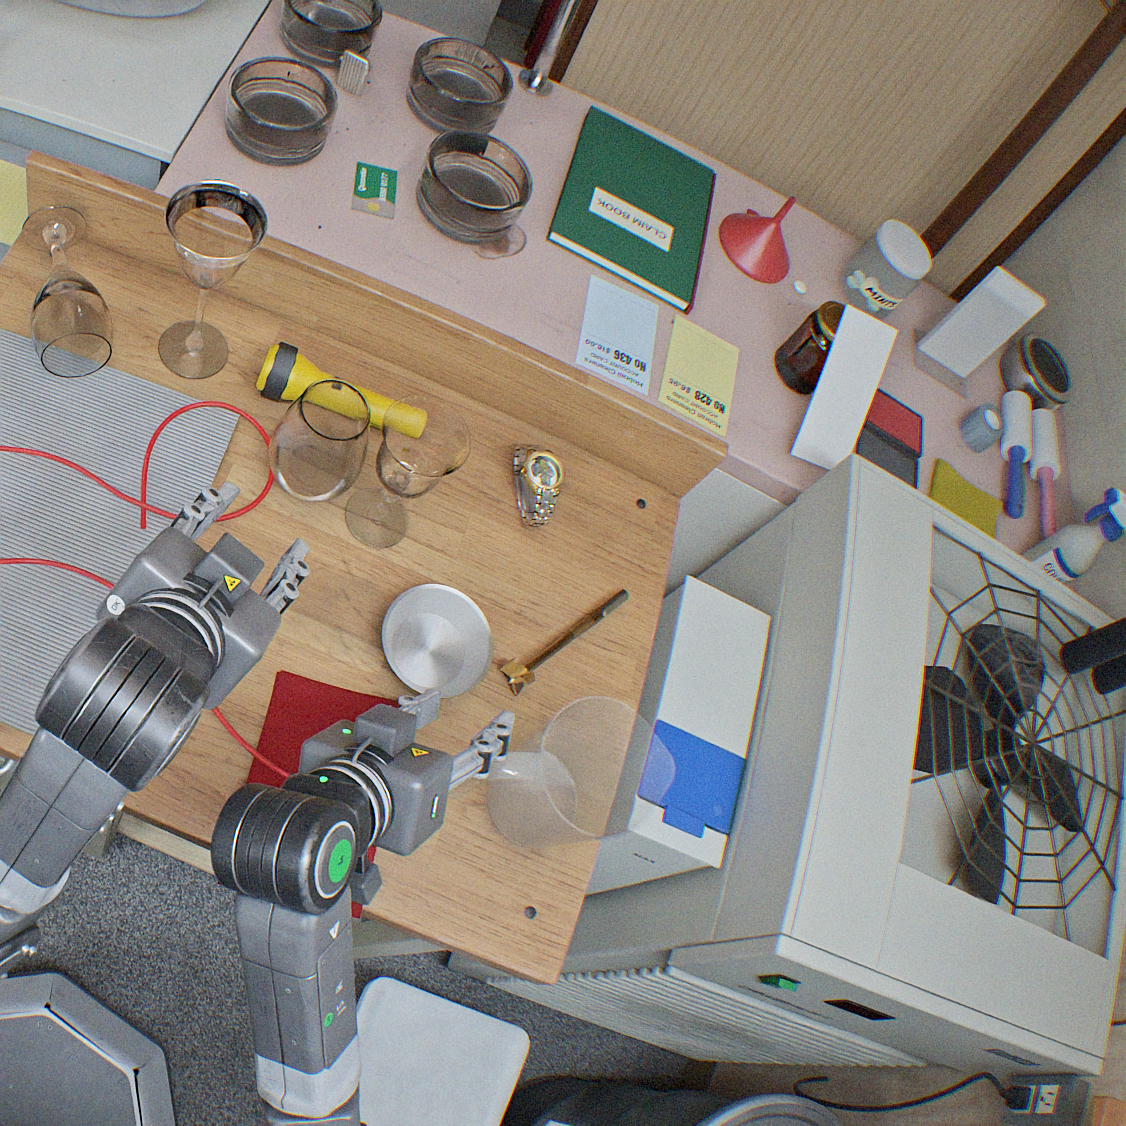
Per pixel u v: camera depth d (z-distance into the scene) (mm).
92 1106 1354
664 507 1026
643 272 1177
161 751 509
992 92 1197
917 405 1151
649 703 1005
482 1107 1418
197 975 1671
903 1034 815
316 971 597
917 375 1171
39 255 1124
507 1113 1496
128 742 516
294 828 577
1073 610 884
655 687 1006
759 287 1209
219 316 1098
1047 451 1082
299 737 918
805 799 812
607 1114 1232
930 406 1152
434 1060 1450
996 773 857
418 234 1206
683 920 941
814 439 1082
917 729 829
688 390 1133
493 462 1039
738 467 1116
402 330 1027
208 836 887
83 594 967
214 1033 1632
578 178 1235
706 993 1016
